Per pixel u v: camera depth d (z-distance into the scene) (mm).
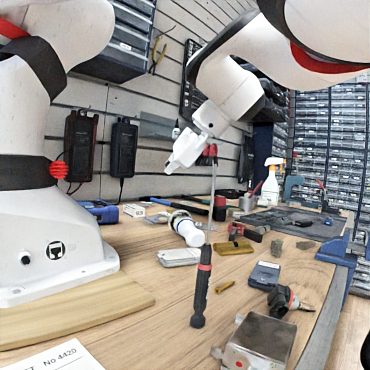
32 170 194
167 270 298
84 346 142
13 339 118
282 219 616
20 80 166
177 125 857
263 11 80
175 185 965
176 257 313
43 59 178
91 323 165
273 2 67
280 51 194
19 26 163
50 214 206
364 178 1376
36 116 195
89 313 172
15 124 172
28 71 170
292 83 225
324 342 156
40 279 194
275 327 149
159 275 282
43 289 181
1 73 150
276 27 87
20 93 169
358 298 1444
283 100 1157
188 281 273
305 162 1696
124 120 673
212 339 169
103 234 417
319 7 56
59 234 215
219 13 1013
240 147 1339
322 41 73
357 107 1368
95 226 254
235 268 319
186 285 262
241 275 297
